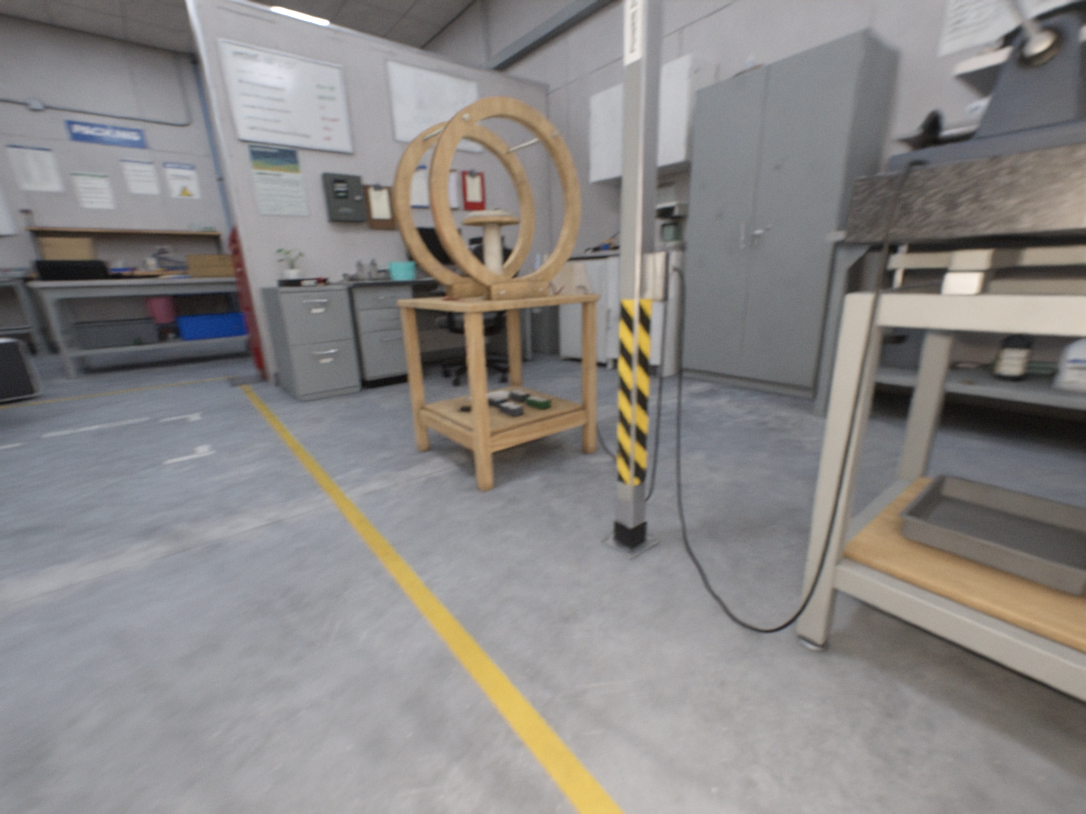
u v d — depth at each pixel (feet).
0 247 17.770
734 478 5.761
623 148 3.525
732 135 9.020
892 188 2.338
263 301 10.956
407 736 2.690
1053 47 1.996
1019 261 2.687
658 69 3.356
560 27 13.473
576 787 2.397
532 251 15.529
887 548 3.026
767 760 2.502
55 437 8.198
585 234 14.606
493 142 6.257
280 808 2.358
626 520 4.329
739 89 8.759
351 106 11.395
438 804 2.346
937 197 2.217
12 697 3.063
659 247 10.220
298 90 10.635
